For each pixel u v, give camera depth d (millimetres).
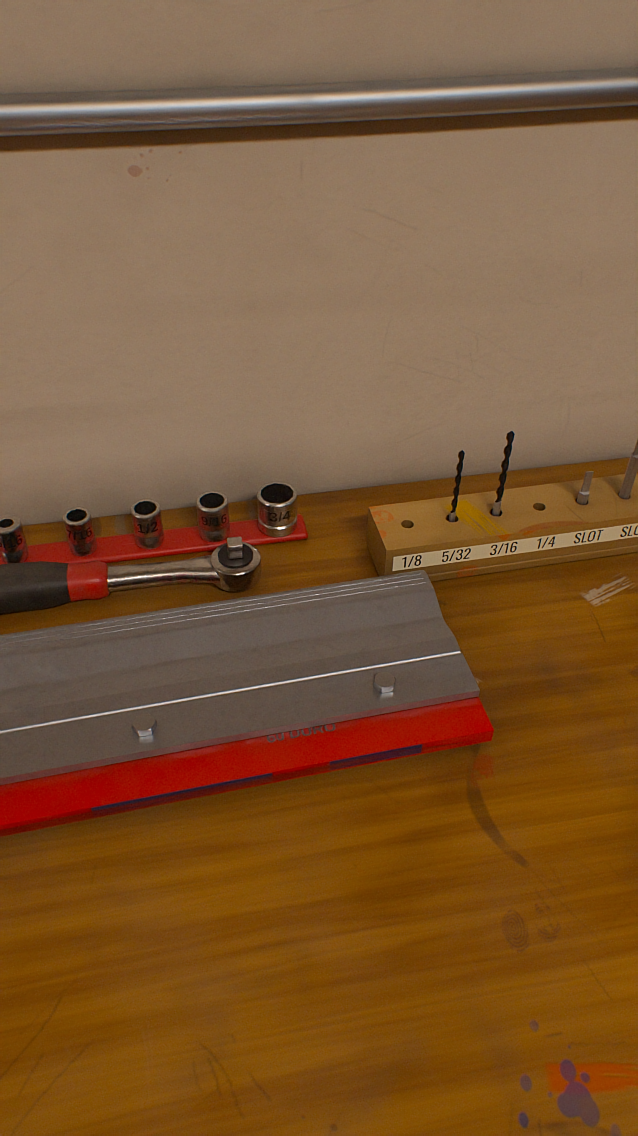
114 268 524
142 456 612
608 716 509
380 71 483
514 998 395
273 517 596
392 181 522
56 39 445
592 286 595
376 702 486
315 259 544
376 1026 385
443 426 646
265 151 498
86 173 487
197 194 505
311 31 464
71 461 604
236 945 410
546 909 425
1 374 553
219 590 579
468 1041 382
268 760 464
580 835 453
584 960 408
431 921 419
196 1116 360
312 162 506
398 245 549
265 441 624
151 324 551
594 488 609
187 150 489
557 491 606
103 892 427
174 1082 369
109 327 547
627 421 678
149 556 598
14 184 484
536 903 427
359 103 474
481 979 400
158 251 522
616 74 495
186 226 516
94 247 513
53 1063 374
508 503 595
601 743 495
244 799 465
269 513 595
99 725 472
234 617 525
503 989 398
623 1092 369
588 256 580
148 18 446
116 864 438
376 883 433
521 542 580
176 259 527
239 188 508
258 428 616
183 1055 376
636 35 498
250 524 619
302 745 471
